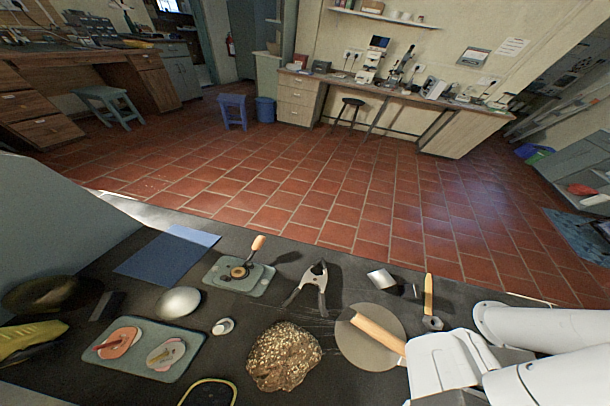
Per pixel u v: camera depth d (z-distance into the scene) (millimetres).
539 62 1832
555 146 3007
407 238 1486
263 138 2356
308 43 2131
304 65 2193
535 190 2333
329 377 308
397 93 1990
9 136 1497
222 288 377
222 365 301
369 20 1881
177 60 2353
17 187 246
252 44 3424
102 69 1993
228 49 3434
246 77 3975
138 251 411
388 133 2909
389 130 2772
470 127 2133
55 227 303
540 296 1273
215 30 3066
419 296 374
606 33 2865
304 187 1770
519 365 135
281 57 2110
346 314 349
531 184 2435
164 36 2154
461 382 160
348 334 353
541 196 2246
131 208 493
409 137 2885
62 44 1577
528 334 327
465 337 203
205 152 1965
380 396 300
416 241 1478
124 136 1976
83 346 295
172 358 282
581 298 1305
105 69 1984
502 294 458
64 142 1723
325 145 2445
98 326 315
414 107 2492
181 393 274
